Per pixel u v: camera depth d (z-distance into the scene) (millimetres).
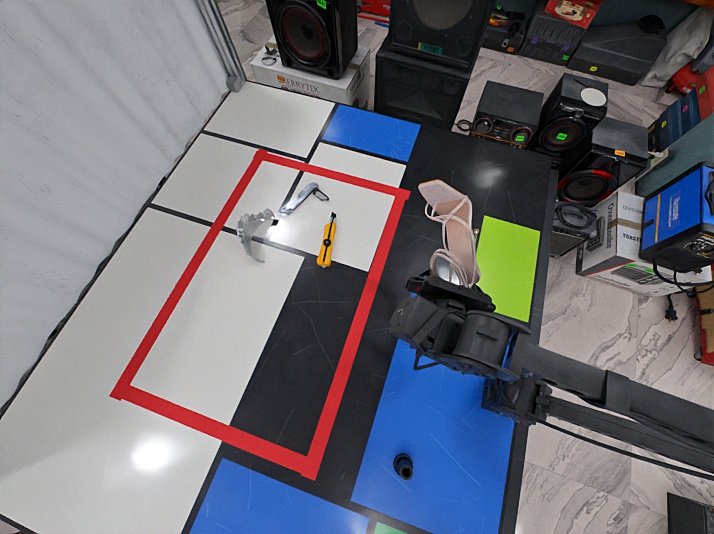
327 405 687
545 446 1389
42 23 543
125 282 792
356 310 771
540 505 1304
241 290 787
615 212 1526
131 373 708
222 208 880
